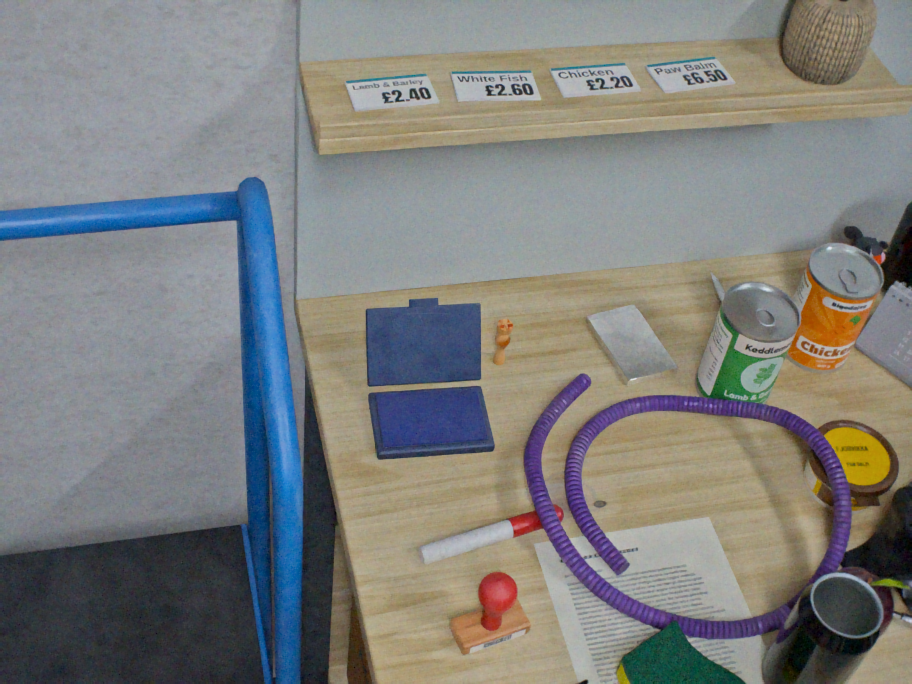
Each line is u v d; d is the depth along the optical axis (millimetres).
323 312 1254
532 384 1215
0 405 1304
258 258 989
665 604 1058
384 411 1157
